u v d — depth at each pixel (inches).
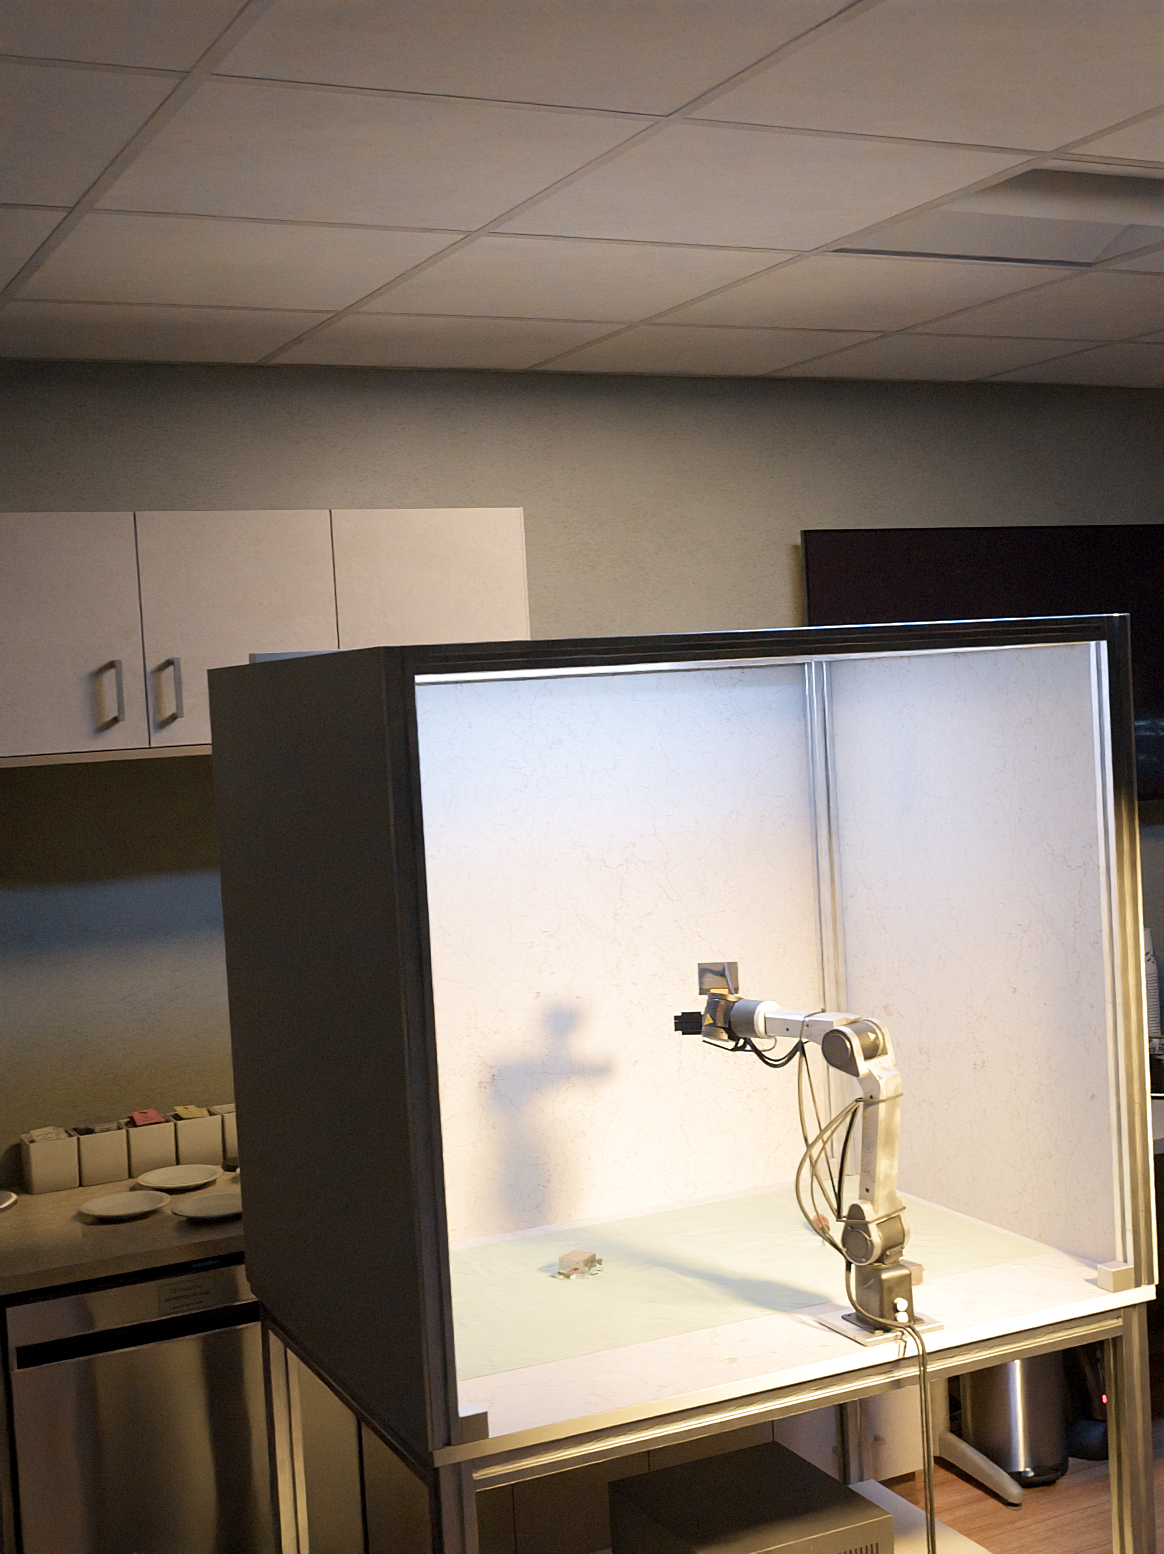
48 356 149.89
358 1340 106.71
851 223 120.79
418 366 163.76
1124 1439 117.18
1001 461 192.69
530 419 169.73
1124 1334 116.63
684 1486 129.24
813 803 145.61
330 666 102.77
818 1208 137.84
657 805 140.68
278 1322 125.70
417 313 141.32
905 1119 140.13
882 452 186.32
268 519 145.14
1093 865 119.47
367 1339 105.21
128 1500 130.57
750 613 180.05
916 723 135.41
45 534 137.88
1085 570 192.62
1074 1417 173.29
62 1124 152.72
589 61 86.83
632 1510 127.36
